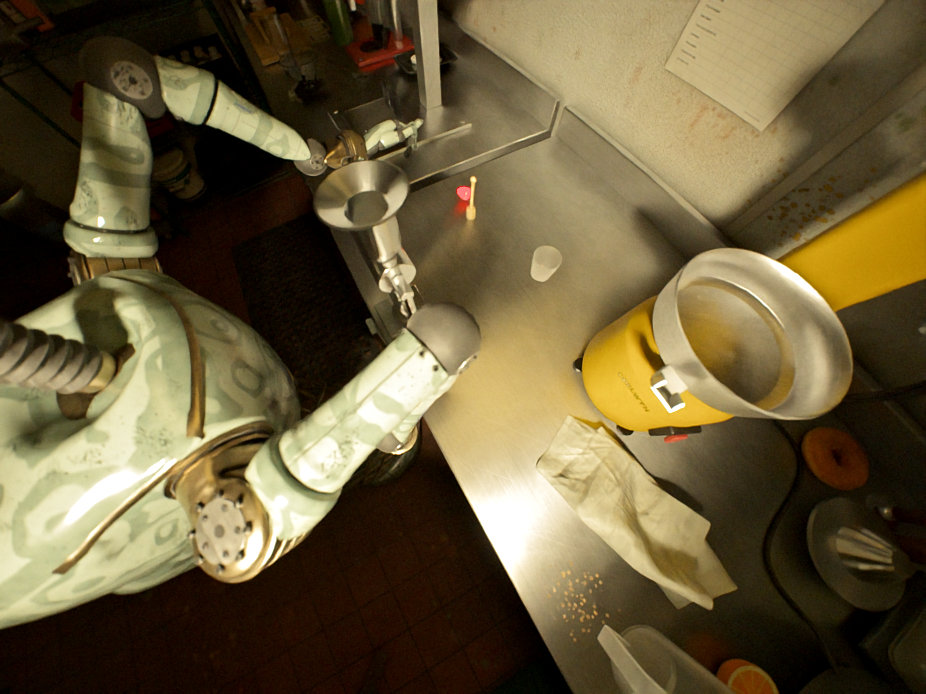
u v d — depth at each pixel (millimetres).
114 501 188
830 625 355
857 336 416
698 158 512
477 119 799
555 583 395
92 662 990
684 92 479
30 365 175
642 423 399
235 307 1600
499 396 503
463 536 1155
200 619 1049
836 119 339
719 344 312
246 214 1874
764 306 322
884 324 382
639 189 626
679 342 268
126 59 243
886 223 215
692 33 422
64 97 1280
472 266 605
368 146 470
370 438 230
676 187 576
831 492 420
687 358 263
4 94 1169
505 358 529
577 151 727
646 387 340
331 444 217
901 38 268
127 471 191
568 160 725
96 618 1047
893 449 409
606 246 618
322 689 963
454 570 1108
